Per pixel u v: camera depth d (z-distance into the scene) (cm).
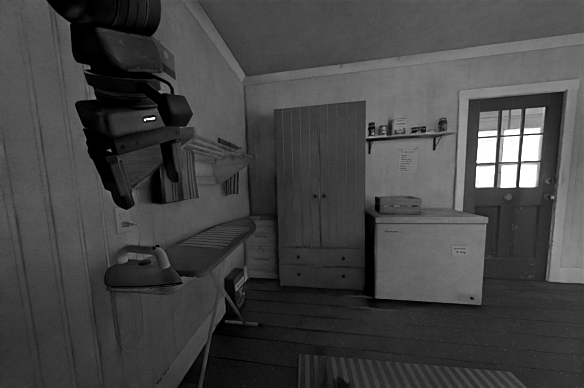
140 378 96.2
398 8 154.1
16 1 57.7
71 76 70.6
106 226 81.7
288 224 215.1
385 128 219.4
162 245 111.9
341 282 211.6
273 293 213.4
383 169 236.0
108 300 81.9
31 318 59.5
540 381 114.9
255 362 133.4
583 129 200.6
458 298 179.0
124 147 22.6
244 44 188.6
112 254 83.9
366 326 161.7
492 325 158.1
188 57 139.3
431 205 231.1
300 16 158.4
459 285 178.0
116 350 84.8
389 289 188.7
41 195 62.2
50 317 63.8
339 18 161.7
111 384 82.5
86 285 74.1
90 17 16.8
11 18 56.6
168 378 112.8
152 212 105.3
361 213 201.1
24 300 58.1
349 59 218.5
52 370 64.0
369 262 206.7
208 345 119.8
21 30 58.6
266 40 184.2
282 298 203.9
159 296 109.0
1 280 53.9
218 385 119.1
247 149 261.7
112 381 82.9
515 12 161.9
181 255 96.7
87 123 21.4
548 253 216.5
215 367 130.7
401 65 221.5
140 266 72.5
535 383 113.9
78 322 71.3
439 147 223.8
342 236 206.6
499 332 150.9
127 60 19.5
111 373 82.5
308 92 241.7
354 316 173.9
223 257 95.1
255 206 267.7
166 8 118.6
